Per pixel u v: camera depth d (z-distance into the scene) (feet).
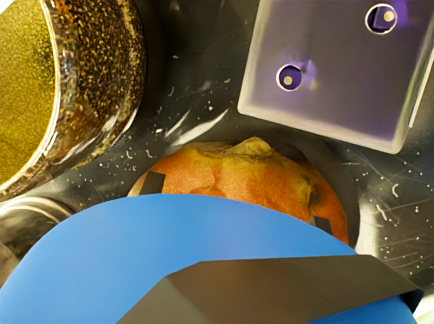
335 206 0.650
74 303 0.193
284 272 0.167
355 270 0.217
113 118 0.662
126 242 0.227
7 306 0.210
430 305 0.610
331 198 0.652
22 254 0.798
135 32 0.673
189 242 0.226
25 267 0.241
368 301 0.184
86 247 0.230
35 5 0.794
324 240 0.264
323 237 0.267
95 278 0.206
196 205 0.260
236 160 0.631
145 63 0.706
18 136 0.831
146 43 0.717
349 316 0.211
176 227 0.237
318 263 0.198
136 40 0.673
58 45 0.514
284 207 0.599
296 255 0.235
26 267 0.239
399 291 0.221
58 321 0.185
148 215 0.248
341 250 0.263
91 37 0.552
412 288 0.239
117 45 0.611
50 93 0.822
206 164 0.643
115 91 0.629
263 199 0.597
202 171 0.638
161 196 0.274
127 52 0.640
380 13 0.483
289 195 0.605
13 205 0.941
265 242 0.236
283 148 0.681
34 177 0.591
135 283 0.200
